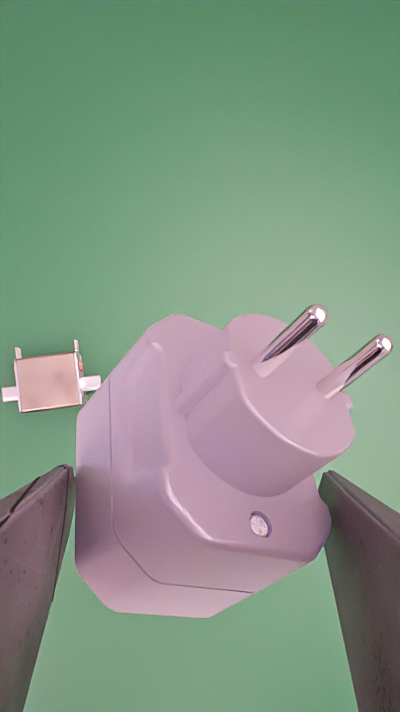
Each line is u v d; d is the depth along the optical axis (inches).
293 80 20.91
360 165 20.79
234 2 21.03
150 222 20.22
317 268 20.41
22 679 4.56
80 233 20.07
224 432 4.58
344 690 19.31
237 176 20.52
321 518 5.26
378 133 20.92
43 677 18.85
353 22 21.21
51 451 19.43
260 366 4.64
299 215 20.52
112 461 5.28
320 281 20.37
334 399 5.13
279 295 20.26
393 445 20.05
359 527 4.57
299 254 20.41
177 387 5.18
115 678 18.96
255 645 19.28
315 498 5.38
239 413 4.45
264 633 19.32
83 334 19.80
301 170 20.66
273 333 5.20
